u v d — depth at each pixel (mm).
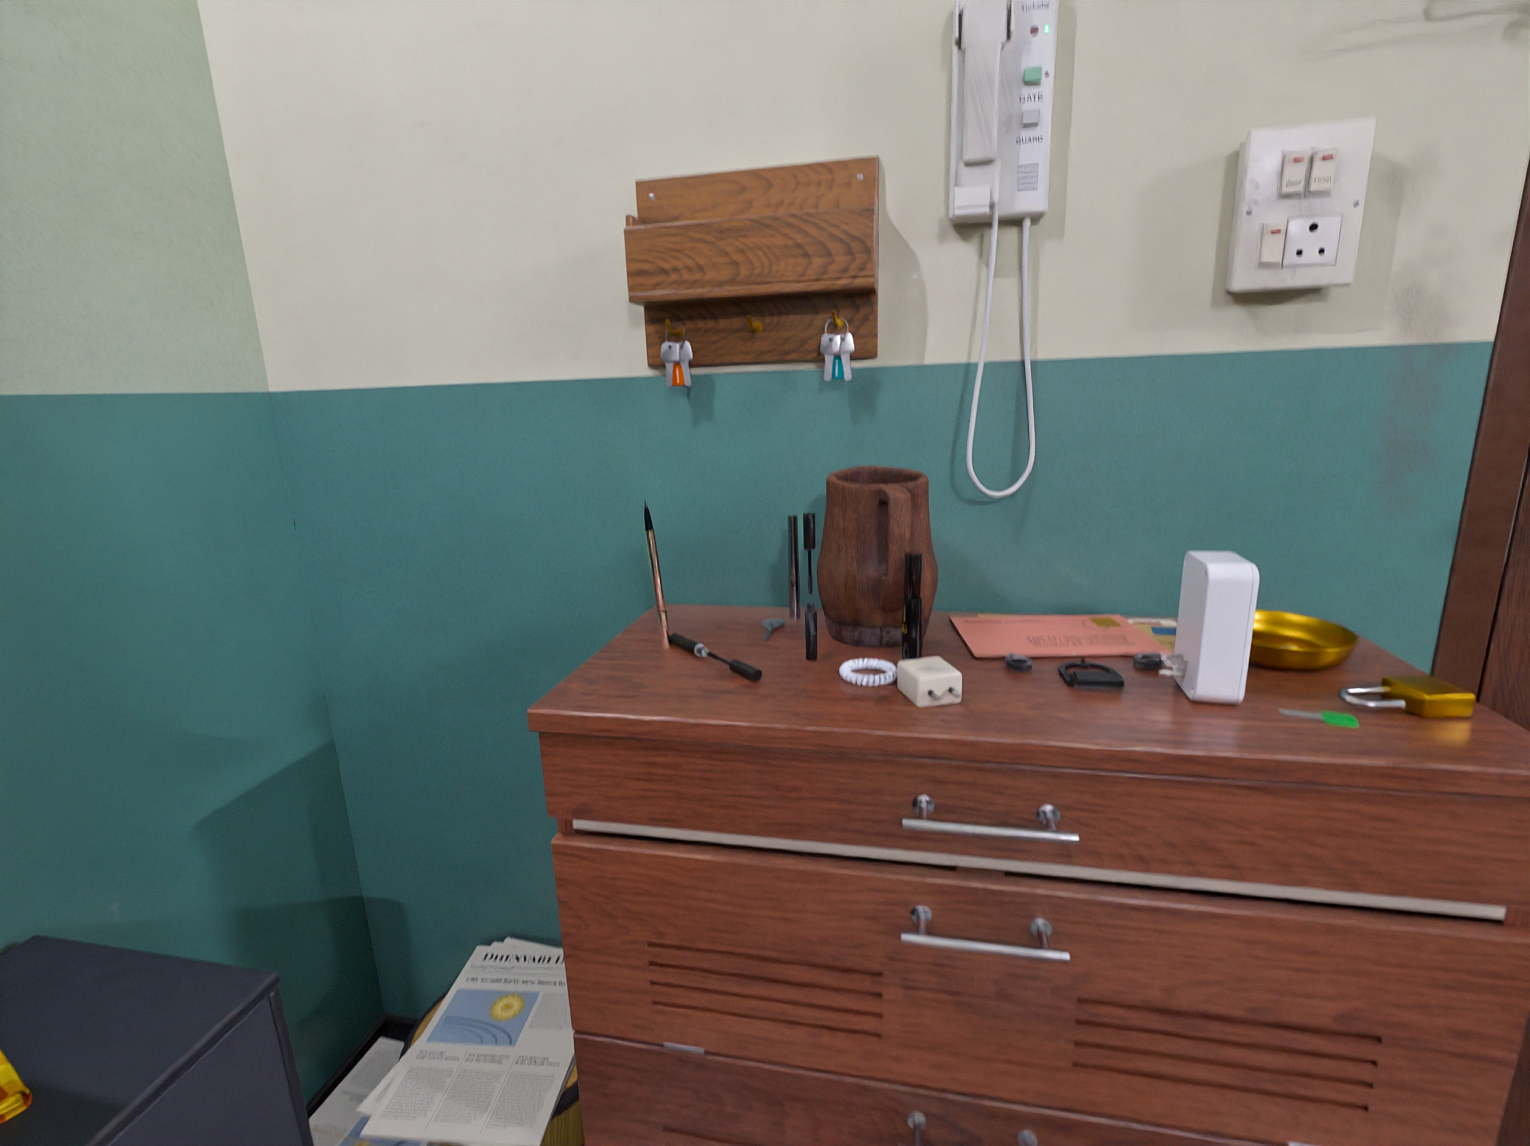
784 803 636
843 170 818
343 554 1089
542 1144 895
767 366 896
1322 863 553
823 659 758
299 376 1033
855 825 627
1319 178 707
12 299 751
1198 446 818
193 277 937
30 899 775
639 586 1001
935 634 822
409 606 1086
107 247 838
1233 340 787
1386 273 745
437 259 951
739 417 917
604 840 697
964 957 635
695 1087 733
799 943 667
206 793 966
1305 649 666
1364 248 744
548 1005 995
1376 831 539
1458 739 550
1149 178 768
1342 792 538
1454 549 793
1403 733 562
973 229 814
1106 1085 636
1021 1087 654
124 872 867
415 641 1099
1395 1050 575
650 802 665
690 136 852
